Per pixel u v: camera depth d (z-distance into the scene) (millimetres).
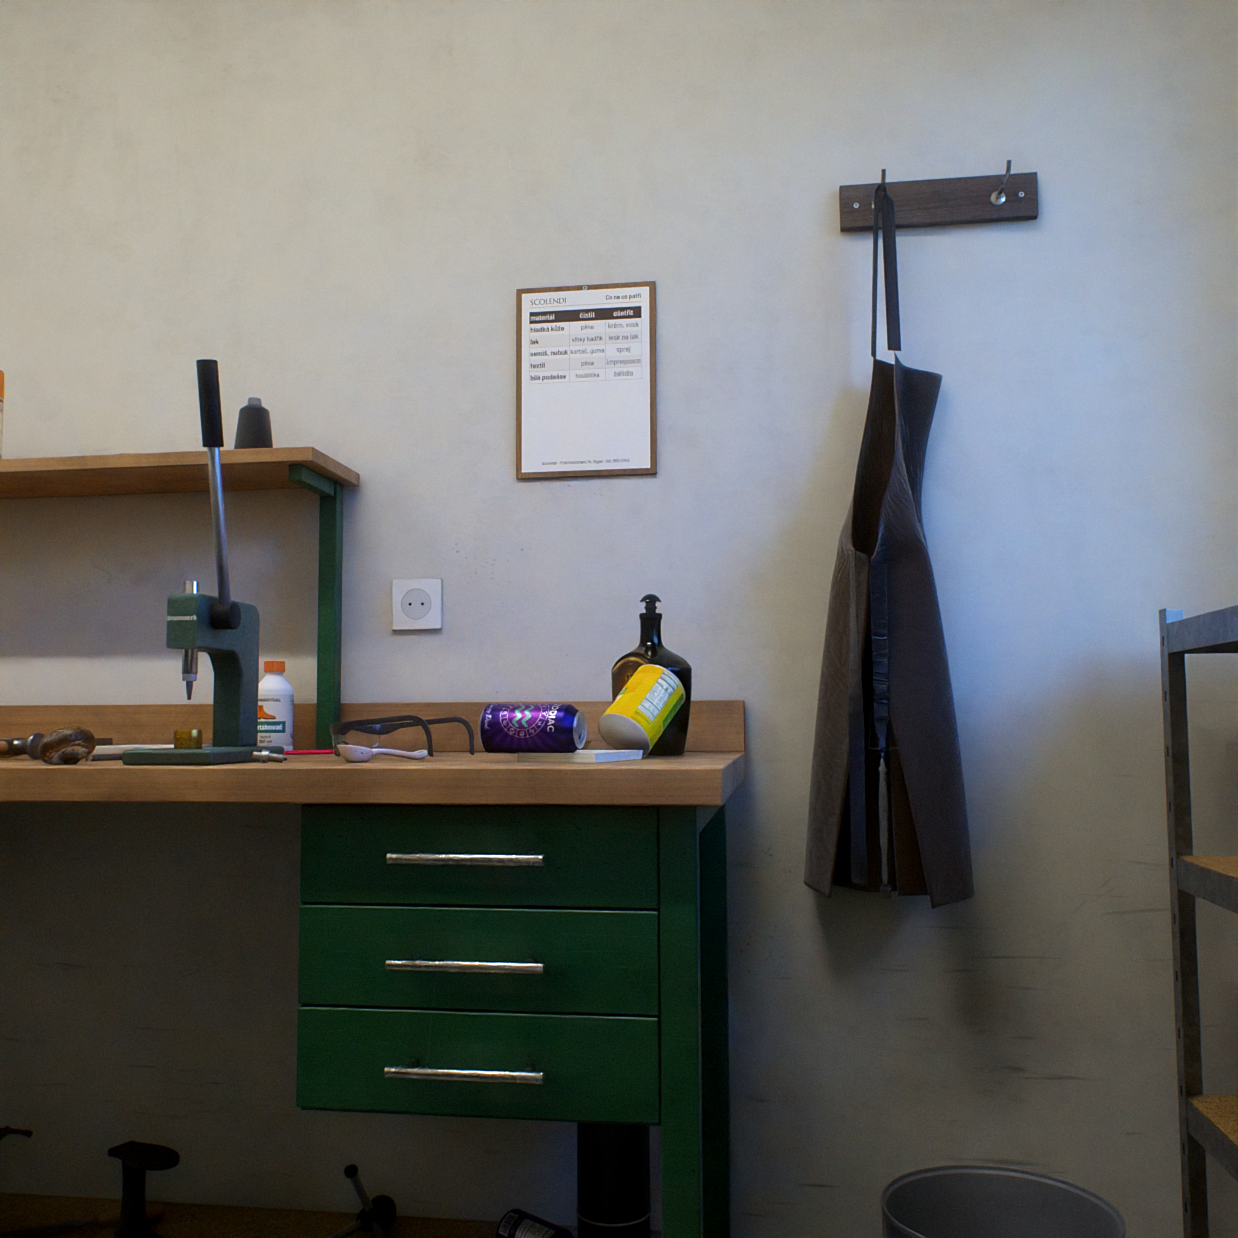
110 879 1982
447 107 1996
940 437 1835
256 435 1864
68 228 2085
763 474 1871
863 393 1857
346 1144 1889
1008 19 1868
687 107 1934
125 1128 1945
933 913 1783
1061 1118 1735
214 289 2034
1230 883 1413
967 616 1808
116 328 2056
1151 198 1815
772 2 1927
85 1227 1810
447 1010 1273
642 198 1934
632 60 1954
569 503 1914
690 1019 1232
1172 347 1794
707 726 1829
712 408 1891
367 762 1410
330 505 1916
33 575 2044
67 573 2035
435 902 1281
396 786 1266
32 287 2086
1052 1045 1745
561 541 1911
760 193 1906
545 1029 1253
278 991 1924
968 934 1774
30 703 2027
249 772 1291
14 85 2122
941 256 1855
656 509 1892
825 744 1739
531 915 1264
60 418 2059
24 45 2125
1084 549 1791
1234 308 1785
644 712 1505
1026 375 1822
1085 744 1769
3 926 2004
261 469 1828
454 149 1989
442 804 1260
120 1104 1950
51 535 2045
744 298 1897
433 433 1957
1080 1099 1733
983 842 1780
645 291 1914
